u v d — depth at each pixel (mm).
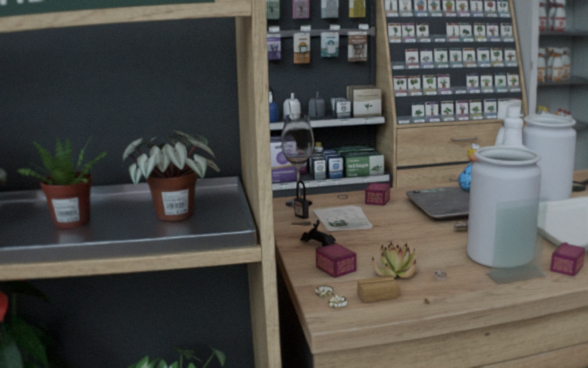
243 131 1090
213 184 1181
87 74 1086
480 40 4177
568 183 1492
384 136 4184
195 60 1128
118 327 1214
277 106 3911
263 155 881
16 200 1096
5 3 746
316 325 983
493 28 4222
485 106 4145
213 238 899
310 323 990
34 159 1097
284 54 4105
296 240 1339
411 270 1128
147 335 1233
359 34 4062
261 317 1020
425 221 1439
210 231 958
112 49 1087
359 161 3959
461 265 1196
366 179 3980
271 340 955
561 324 1105
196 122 1156
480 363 1080
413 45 4068
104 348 1218
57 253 849
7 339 975
